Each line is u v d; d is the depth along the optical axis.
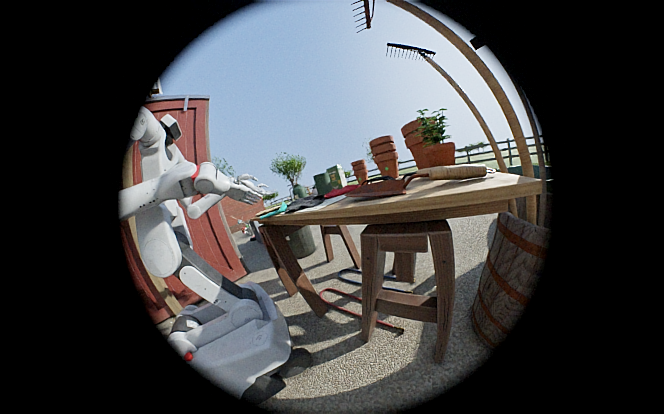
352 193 0.291
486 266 0.254
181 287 0.588
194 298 0.654
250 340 0.227
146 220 0.126
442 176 0.166
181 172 0.188
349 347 0.394
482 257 0.531
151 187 0.116
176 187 0.184
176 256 0.195
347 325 0.532
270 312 0.414
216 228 1.073
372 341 0.398
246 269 1.310
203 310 0.275
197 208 0.450
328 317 0.615
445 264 0.145
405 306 0.244
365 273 0.256
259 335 0.254
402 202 0.165
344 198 0.368
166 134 0.188
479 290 0.256
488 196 0.088
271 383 0.157
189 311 0.230
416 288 0.627
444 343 0.156
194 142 0.867
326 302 0.735
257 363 0.175
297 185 0.645
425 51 0.290
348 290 0.823
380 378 0.207
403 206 0.165
